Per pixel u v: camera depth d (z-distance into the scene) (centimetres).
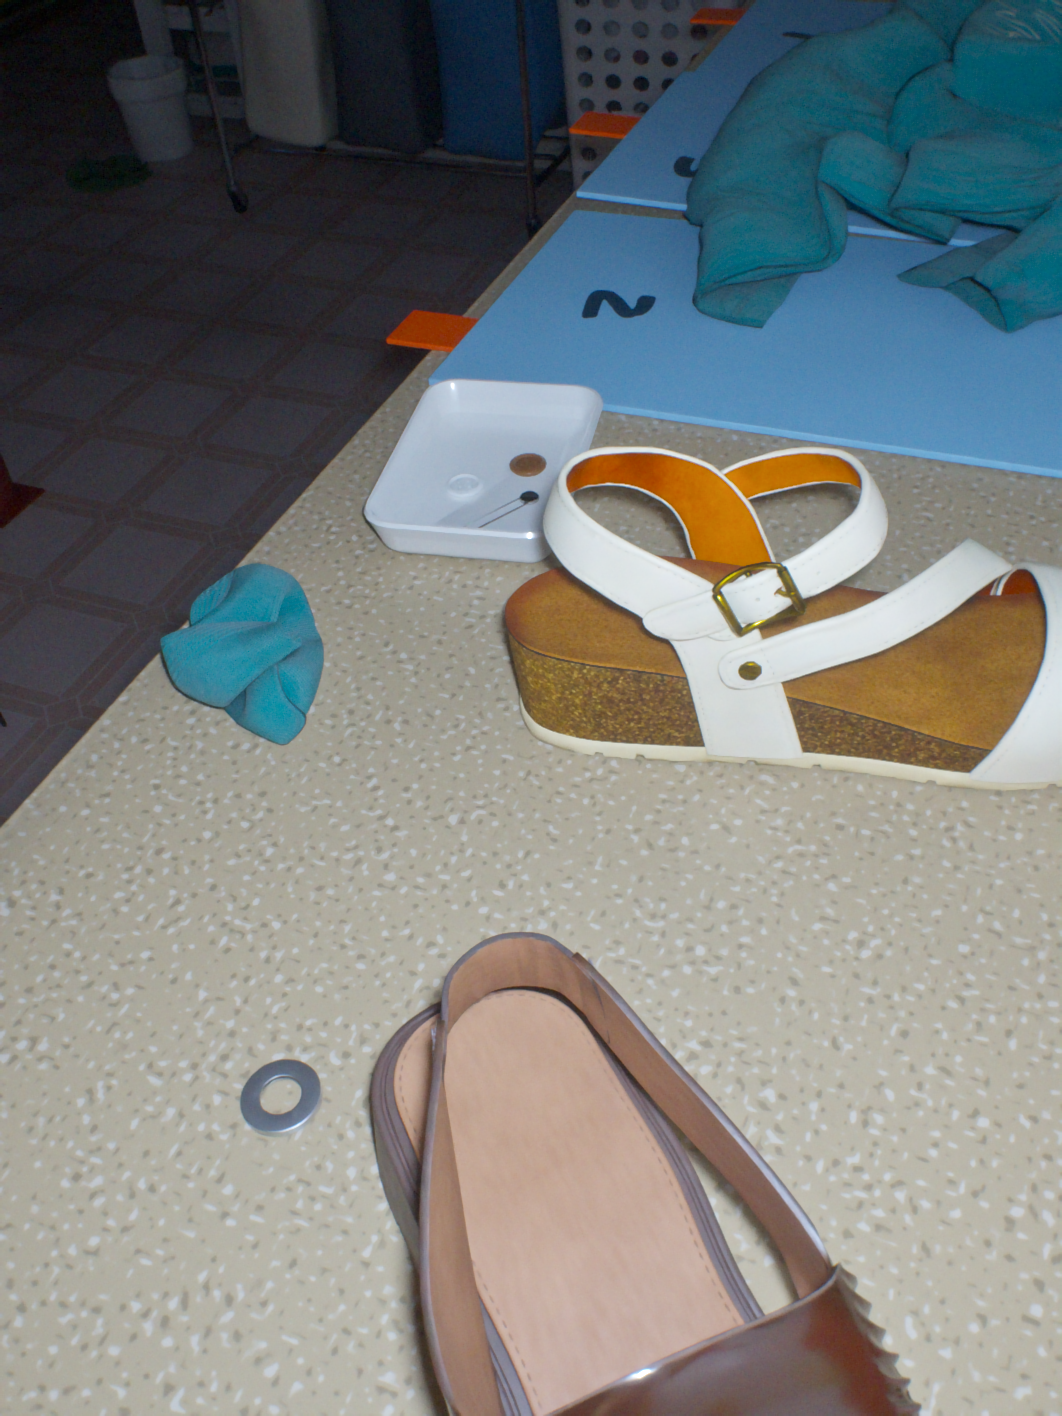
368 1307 33.4
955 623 47.8
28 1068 39.3
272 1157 36.7
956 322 68.0
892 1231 34.0
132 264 295.1
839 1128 36.2
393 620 53.8
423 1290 25.7
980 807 44.4
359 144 294.8
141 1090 38.5
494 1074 33.8
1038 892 41.7
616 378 66.2
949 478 58.7
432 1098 28.1
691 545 47.2
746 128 75.7
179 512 220.6
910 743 43.9
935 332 67.4
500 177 318.6
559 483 41.7
